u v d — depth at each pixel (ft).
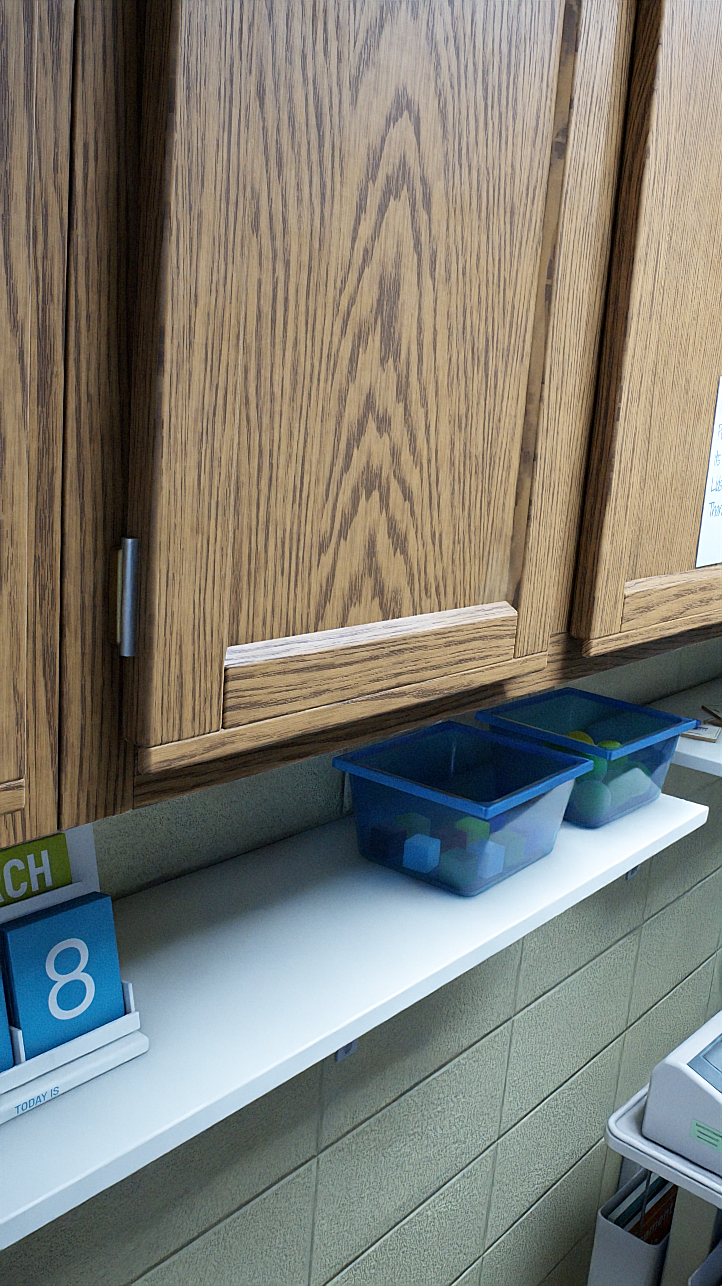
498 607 2.098
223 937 2.736
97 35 1.252
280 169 1.457
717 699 5.555
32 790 1.401
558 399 2.089
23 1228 1.774
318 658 1.690
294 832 3.425
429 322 1.772
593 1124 5.989
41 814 1.420
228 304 1.406
